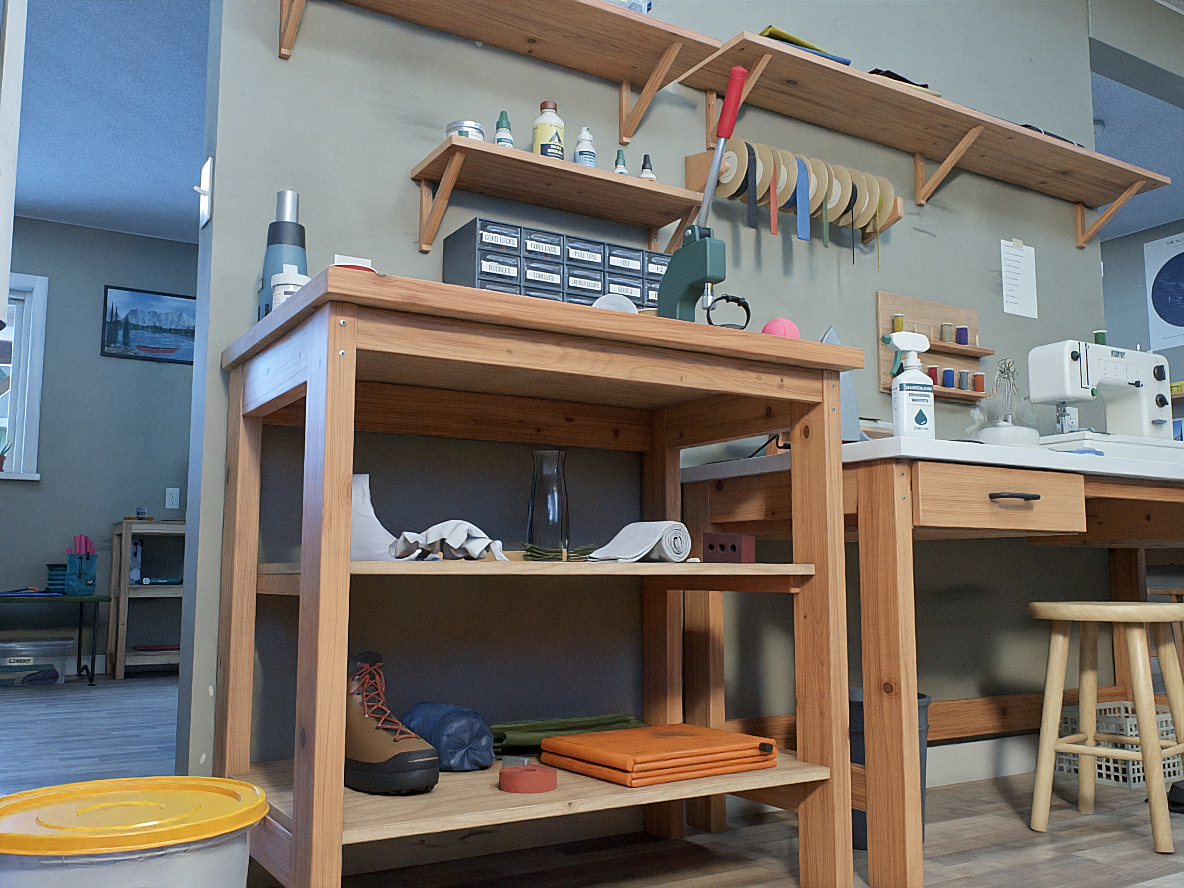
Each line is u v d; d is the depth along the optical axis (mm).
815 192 2436
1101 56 3433
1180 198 5397
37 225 5694
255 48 1907
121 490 5782
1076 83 3258
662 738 1733
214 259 1831
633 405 2177
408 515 1971
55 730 3548
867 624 1811
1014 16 3124
